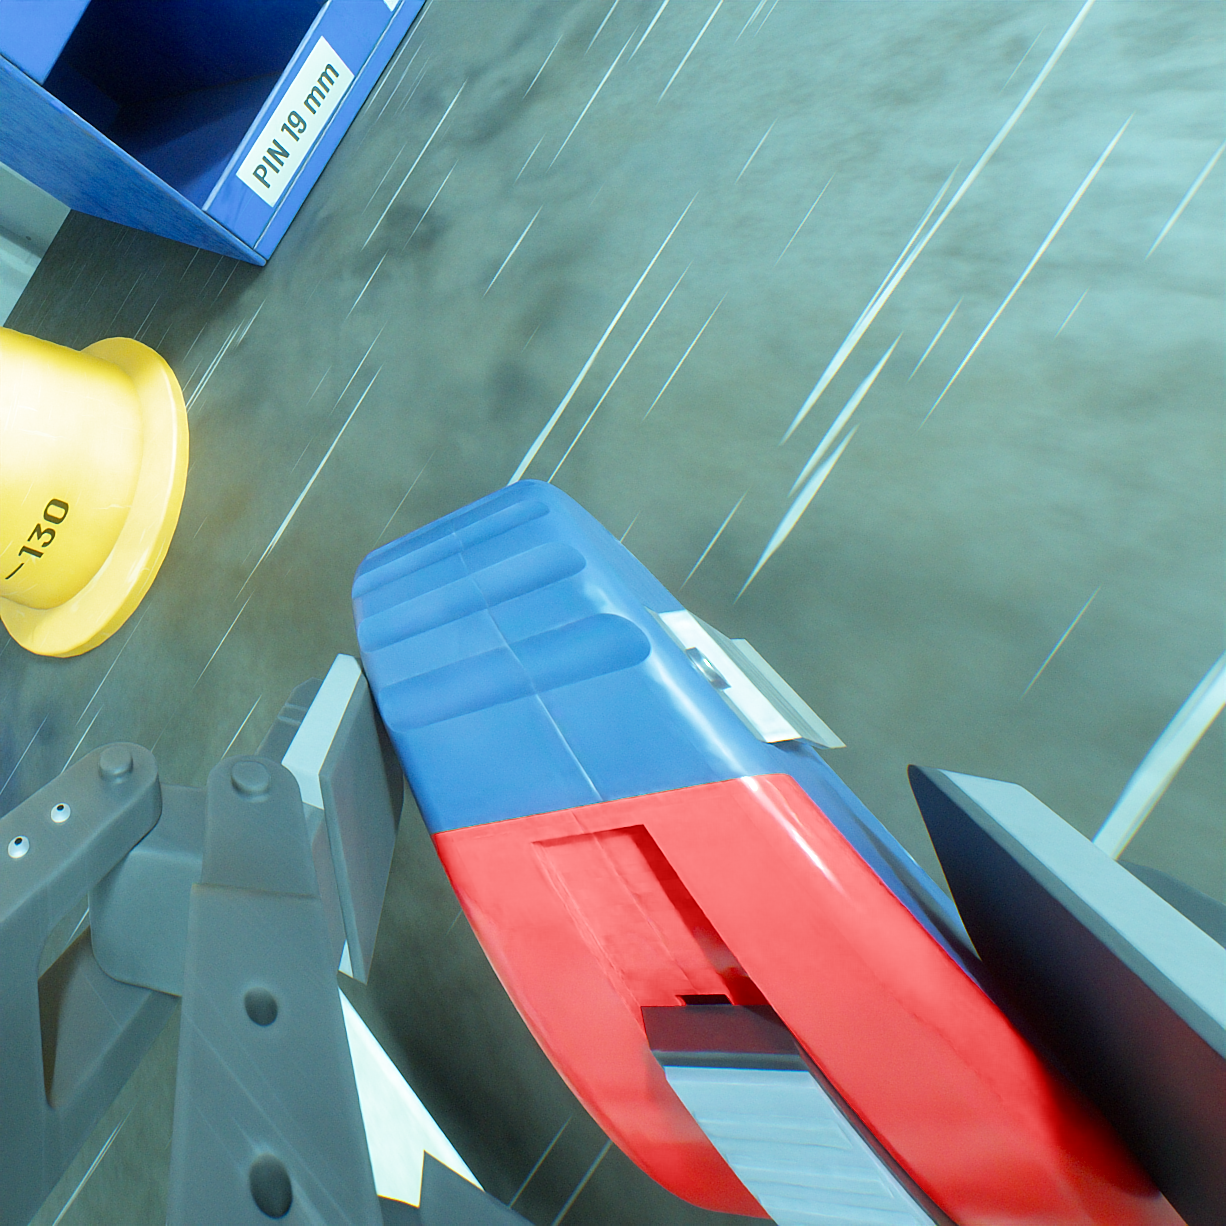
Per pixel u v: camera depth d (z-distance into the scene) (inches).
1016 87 3.97
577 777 2.46
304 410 7.77
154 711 7.49
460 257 6.90
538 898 2.40
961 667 3.17
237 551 7.59
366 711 3.27
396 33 9.59
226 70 13.04
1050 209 3.62
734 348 4.53
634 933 2.25
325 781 2.63
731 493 4.18
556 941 2.33
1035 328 3.47
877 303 4.03
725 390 4.46
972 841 2.07
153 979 2.40
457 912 4.34
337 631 6.04
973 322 3.66
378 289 7.69
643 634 2.53
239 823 2.37
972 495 3.38
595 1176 3.36
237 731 6.43
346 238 8.63
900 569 3.47
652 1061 2.11
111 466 9.13
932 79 4.32
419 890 4.57
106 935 2.50
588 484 4.89
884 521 3.59
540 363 5.63
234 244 9.48
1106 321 3.29
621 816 2.31
